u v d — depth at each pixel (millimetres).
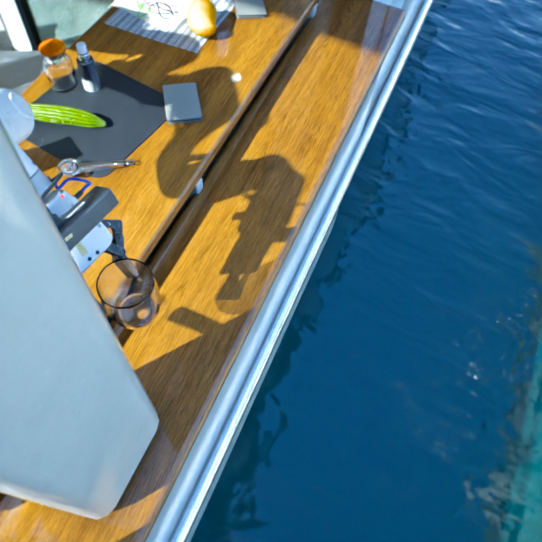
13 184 276
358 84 1252
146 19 1236
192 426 823
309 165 1114
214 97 1115
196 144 1045
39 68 1276
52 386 407
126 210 953
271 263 984
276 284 1247
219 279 959
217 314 923
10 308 315
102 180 985
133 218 945
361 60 1298
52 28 2531
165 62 1163
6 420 360
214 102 1108
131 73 1139
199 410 836
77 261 686
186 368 870
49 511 749
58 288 359
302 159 1121
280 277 1268
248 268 975
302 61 1283
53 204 647
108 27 1216
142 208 957
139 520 751
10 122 631
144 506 761
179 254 982
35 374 374
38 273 329
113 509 756
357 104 1219
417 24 2233
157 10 1256
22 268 311
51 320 367
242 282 959
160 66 1155
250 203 1053
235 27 1240
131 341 888
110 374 515
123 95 1100
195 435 823
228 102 1110
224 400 1169
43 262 329
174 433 816
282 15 1275
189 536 1614
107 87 1109
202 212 1035
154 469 788
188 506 1230
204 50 1191
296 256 1423
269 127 1163
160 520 974
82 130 1043
